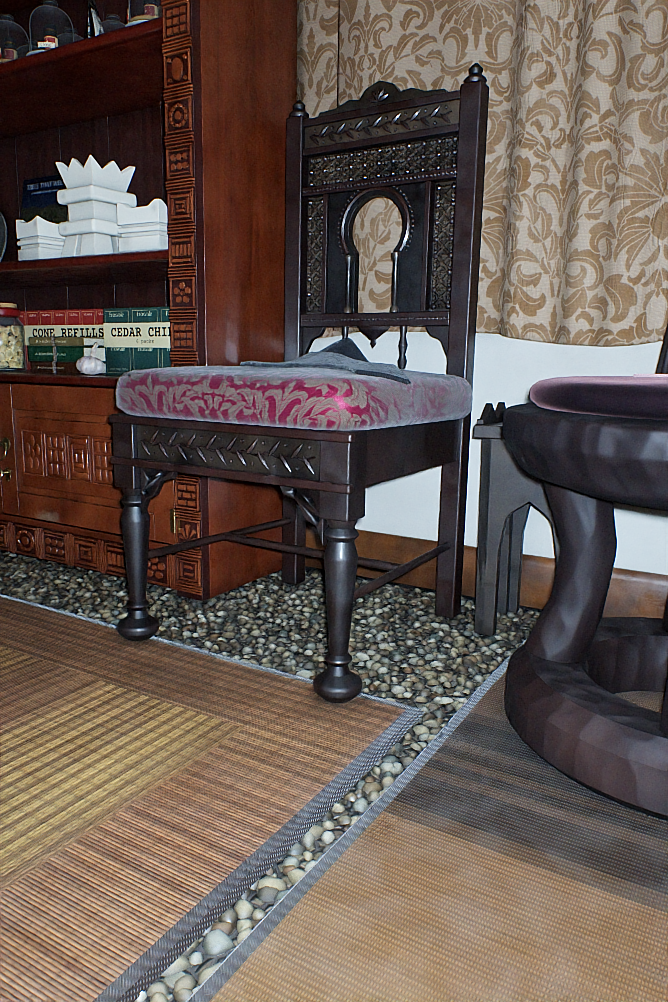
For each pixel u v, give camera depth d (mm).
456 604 1361
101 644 1202
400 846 716
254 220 1441
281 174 1498
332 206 1382
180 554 1446
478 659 1191
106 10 1718
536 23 1204
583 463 742
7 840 716
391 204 1417
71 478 1579
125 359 1576
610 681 1044
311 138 1382
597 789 788
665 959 586
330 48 1468
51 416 1586
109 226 1475
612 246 1210
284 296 1553
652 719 805
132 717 962
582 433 731
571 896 653
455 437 1287
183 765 852
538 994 551
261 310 1491
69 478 1582
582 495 906
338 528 970
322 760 867
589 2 1146
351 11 1407
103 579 1589
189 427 1074
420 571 1541
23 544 1694
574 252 1206
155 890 652
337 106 1471
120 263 1426
